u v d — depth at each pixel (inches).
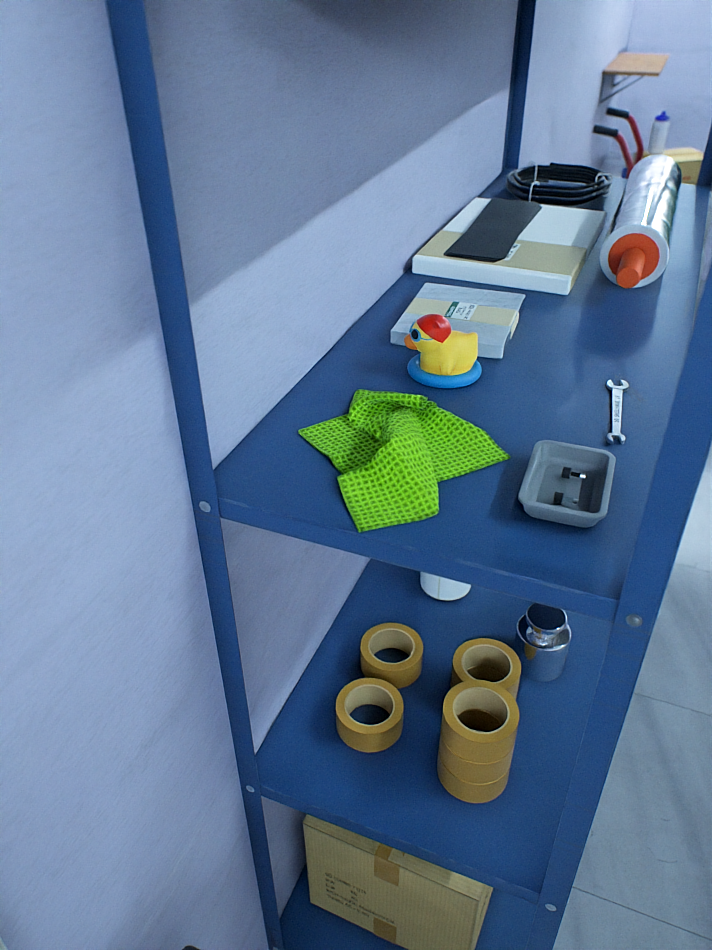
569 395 40.02
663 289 51.38
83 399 25.82
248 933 54.55
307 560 49.24
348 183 42.34
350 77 39.65
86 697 29.75
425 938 56.20
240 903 51.58
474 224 58.61
